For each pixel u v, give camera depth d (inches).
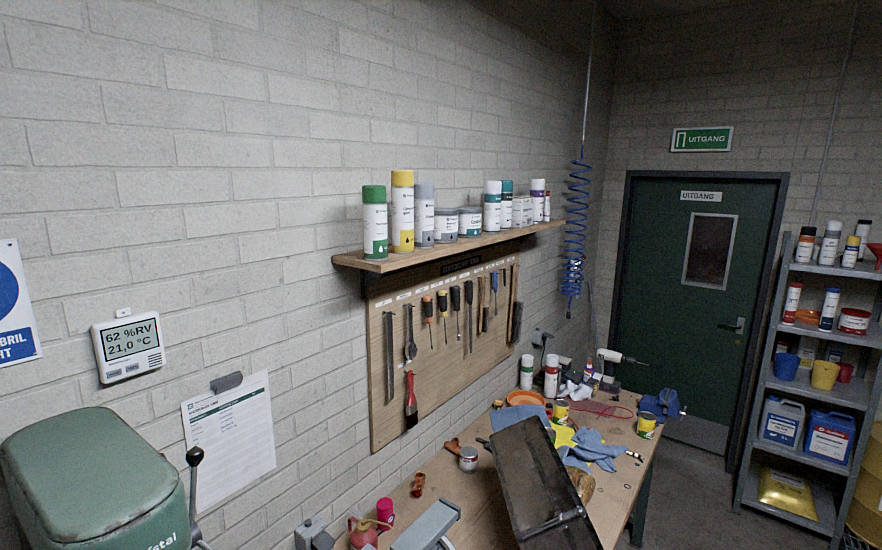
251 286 41.36
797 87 97.91
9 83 26.45
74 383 31.30
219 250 38.37
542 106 86.35
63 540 20.08
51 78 27.93
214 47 35.56
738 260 115.75
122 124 31.33
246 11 37.20
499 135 74.51
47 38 27.51
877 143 92.03
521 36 75.57
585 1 95.96
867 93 91.54
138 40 31.36
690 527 102.48
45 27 27.36
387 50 50.90
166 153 33.88
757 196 110.78
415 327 61.98
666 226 124.57
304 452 49.74
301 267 45.65
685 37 108.60
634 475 68.66
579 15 94.44
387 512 56.53
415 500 63.00
